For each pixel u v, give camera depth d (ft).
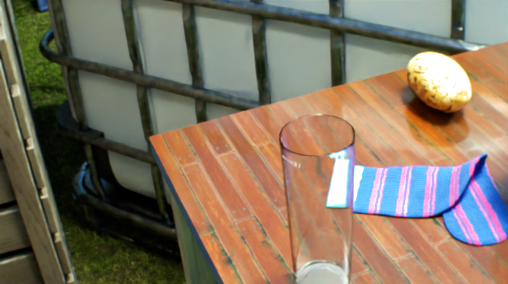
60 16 5.479
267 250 2.324
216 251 2.340
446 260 2.203
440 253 2.232
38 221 4.447
